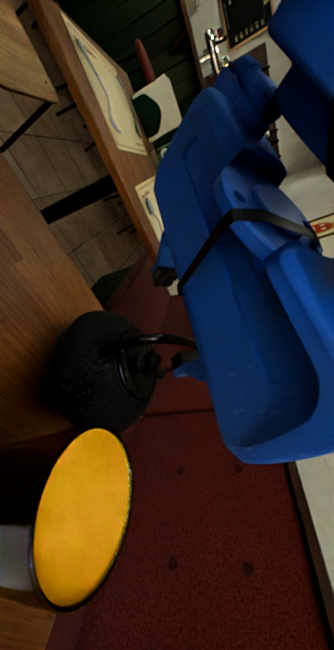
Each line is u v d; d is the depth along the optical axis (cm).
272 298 8.7
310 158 420.6
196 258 11.6
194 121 13.2
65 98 193.7
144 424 91.1
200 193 13.1
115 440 13.4
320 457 70.0
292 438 7.5
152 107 97.7
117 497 12.5
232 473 68.3
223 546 56.2
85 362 22.5
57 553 8.8
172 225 15.2
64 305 32.2
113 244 208.6
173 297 174.9
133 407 25.6
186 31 178.2
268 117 11.3
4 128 125.3
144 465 77.9
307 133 6.6
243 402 10.0
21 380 23.9
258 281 9.7
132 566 58.1
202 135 12.6
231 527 58.6
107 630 50.8
